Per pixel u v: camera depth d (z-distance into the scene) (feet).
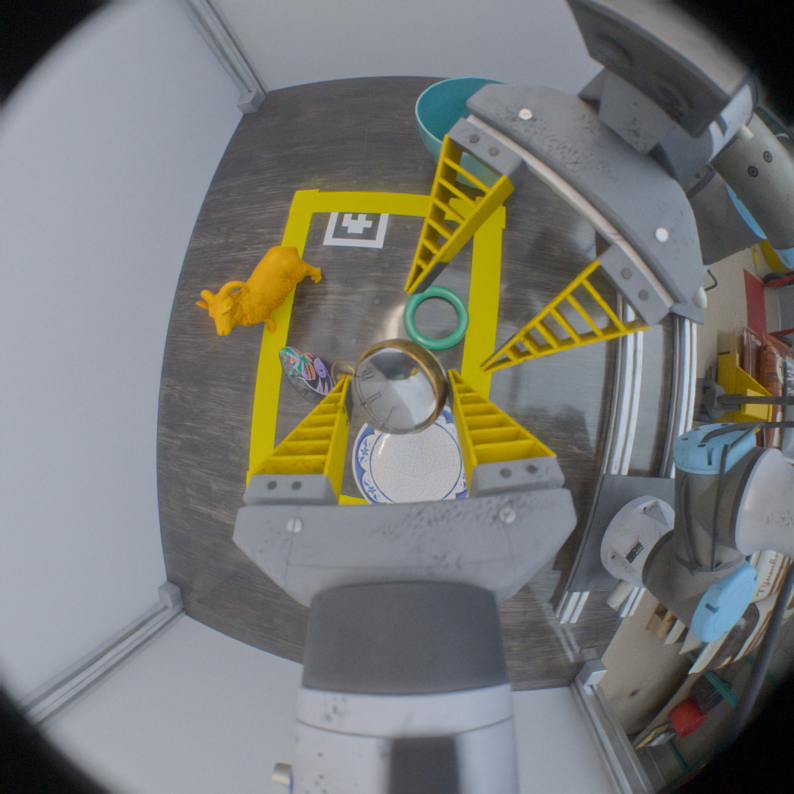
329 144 1.348
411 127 1.294
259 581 1.404
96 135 0.580
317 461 0.444
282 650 1.400
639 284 0.308
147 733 0.524
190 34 0.638
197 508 1.443
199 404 1.431
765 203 0.230
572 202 0.332
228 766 0.549
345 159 1.337
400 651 0.180
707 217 0.585
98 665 0.677
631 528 0.955
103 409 1.074
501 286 1.257
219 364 1.414
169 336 1.459
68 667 0.538
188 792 0.324
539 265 1.234
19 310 0.549
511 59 0.991
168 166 1.073
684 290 0.263
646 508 0.998
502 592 0.268
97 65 0.345
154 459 1.460
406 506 0.338
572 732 0.814
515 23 0.717
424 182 1.291
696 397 3.094
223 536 1.425
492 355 0.474
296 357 1.053
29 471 0.645
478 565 0.270
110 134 0.645
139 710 0.626
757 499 0.349
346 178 1.336
